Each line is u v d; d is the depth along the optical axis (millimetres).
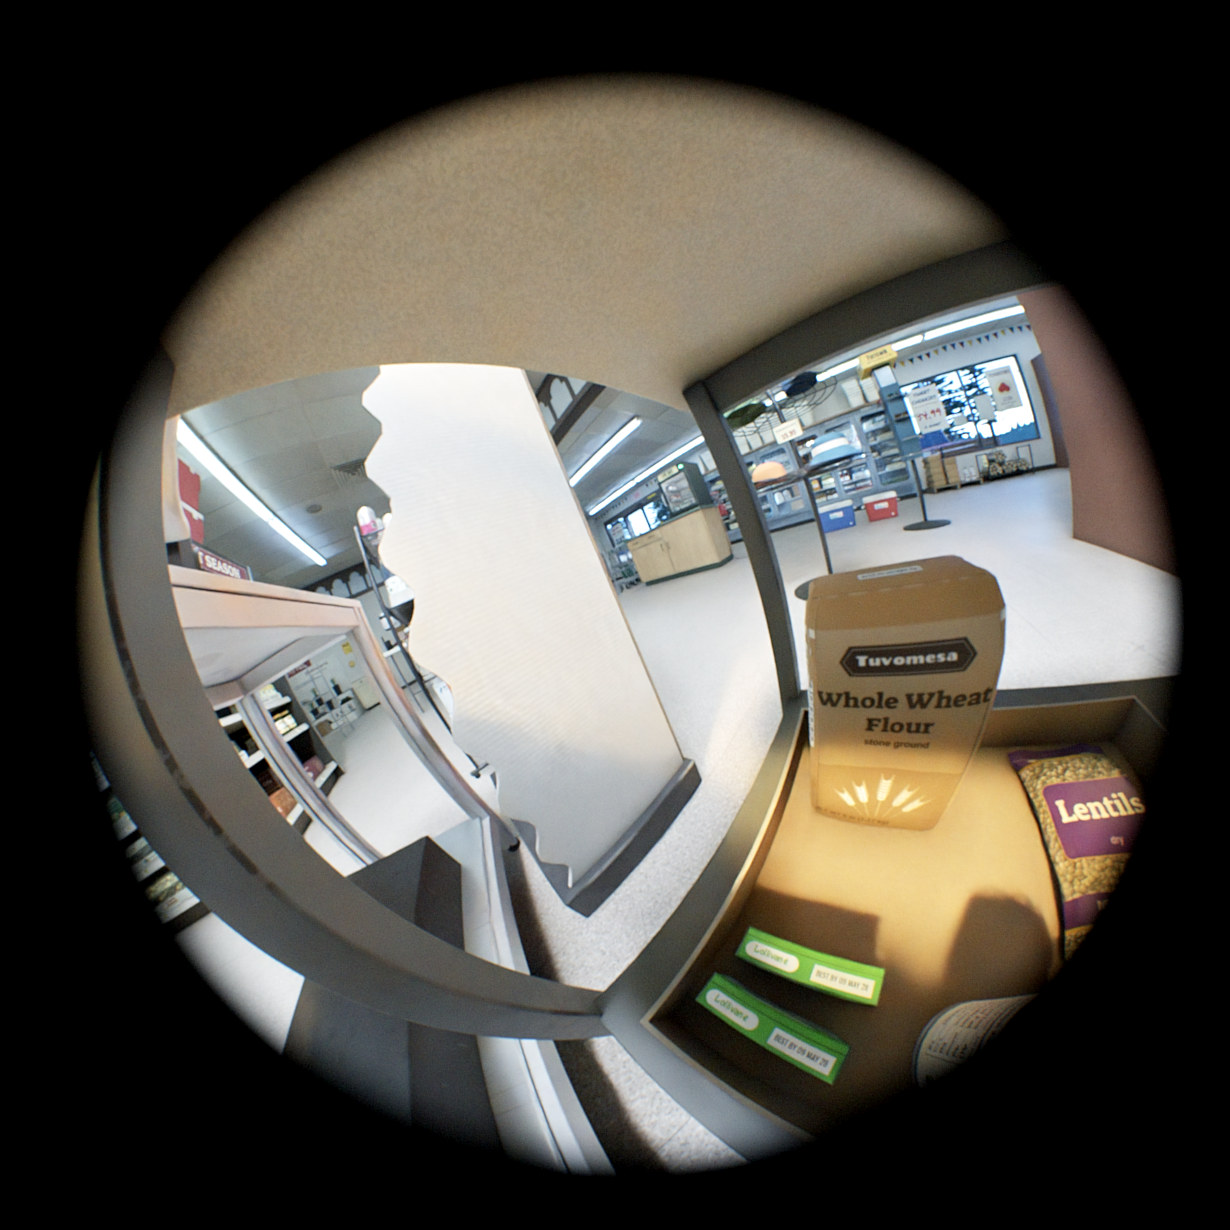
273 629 132
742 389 230
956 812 94
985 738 112
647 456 5353
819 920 97
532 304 95
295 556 2646
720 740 616
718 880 170
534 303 95
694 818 431
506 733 279
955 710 78
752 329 160
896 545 1302
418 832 561
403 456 208
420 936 52
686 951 116
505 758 273
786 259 71
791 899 124
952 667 77
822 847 151
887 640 103
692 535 3386
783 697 381
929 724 91
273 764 200
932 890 63
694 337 168
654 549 3951
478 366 260
